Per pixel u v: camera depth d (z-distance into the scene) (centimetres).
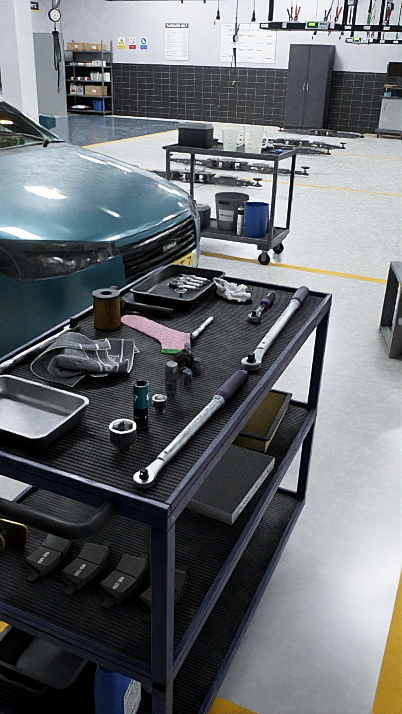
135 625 110.7
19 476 94.9
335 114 1532.4
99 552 124.2
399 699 155.8
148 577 121.2
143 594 114.8
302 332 142.5
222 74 1607.0
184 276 175.4
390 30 722.4
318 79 1472.4
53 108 1705.7
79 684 135.5
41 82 1689.5
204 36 1588.6
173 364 113.4
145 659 104.4
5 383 113.9
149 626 110.6
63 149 375.0
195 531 133.6
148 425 105.6
